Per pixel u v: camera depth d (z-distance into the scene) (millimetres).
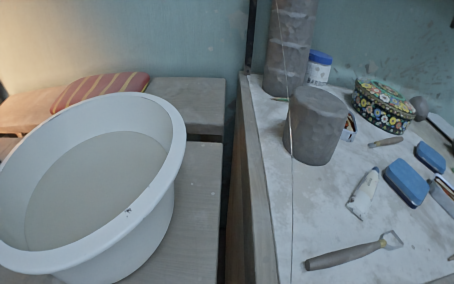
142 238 158
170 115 210
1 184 134
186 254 208
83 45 533
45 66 560
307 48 389
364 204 231
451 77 488
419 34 435
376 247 186
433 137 428
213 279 191
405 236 203
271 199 248
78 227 163
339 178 279
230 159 814
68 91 485
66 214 171
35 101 536
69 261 94
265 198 251
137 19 500
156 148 252
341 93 544
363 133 384
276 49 403
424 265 170
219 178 291
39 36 488
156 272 191
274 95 462
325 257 178
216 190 275
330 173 286
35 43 501
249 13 460
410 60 495
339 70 566
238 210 407
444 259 170
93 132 263
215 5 482
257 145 328
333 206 242
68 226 162
